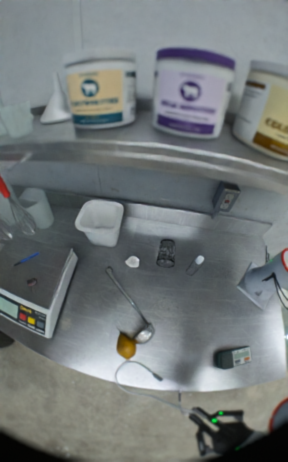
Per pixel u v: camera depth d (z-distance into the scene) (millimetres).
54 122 344
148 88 375
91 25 251
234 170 226
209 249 649
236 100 338
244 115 241
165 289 534
